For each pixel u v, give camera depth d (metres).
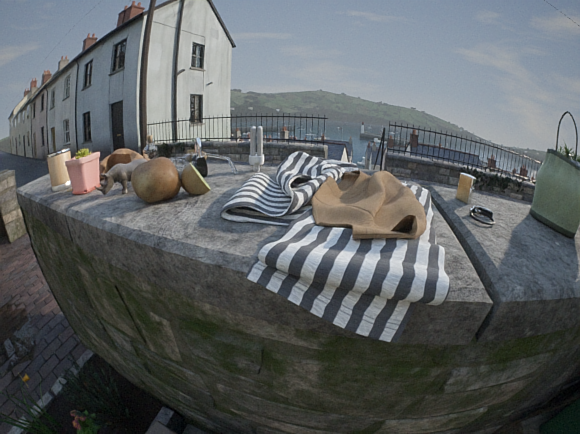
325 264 0.191
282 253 0.203
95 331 0.597
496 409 0.257
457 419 0.279
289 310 0.231
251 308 0.245
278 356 0.301
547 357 0.180
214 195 0.396
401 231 0.275
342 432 0.386
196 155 0.526
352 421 0.343
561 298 0.137
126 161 0.546
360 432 0.371
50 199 0.387
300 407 0.362
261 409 0.408
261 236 0.276
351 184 0.407
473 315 0.180
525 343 0.186
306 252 0.203
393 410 0.294
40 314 0.930
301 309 0.227
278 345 0.294
